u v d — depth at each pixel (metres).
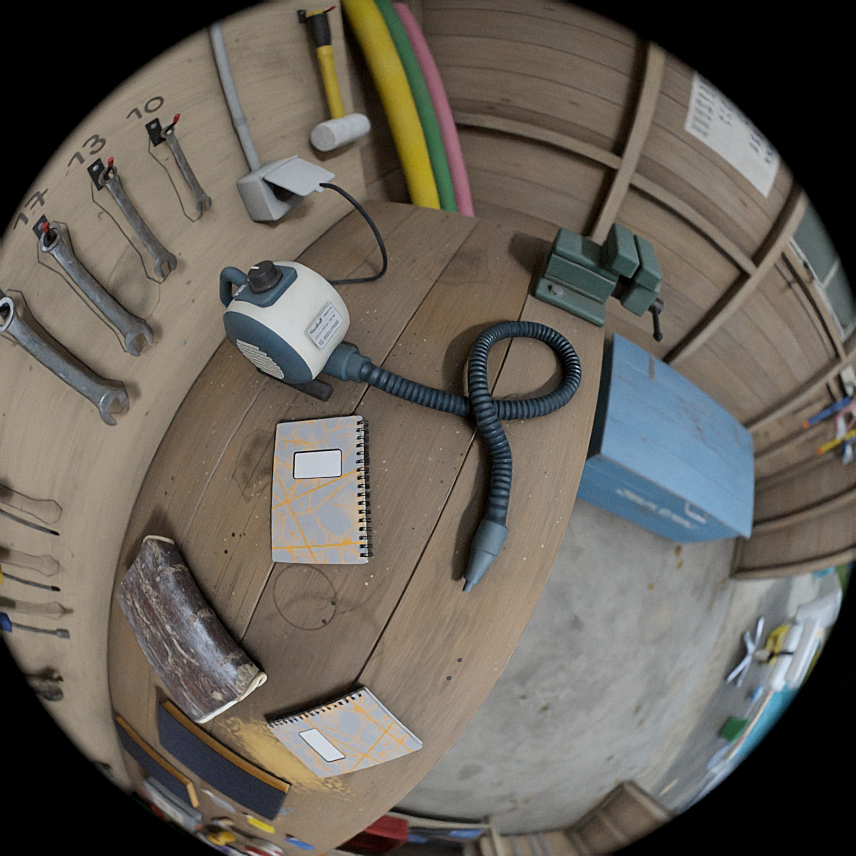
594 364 0.335
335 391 0.330
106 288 0.150
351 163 0.389
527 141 0.447
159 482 0.296
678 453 0.645
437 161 0.465
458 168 0.526
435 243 0.425
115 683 0.157
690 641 0.767
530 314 0.364
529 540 0.267
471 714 0.202
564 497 0.279
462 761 0.693
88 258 0.106
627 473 0.701
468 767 0.673
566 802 0.431
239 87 0.101
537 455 0.296
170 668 0.164
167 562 0.220
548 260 0.353
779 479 0.661
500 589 0.252
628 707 0.695
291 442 0.298
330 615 0.246
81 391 0.147
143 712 0.149
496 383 0.327
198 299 0.292
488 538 0.244
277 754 0.169
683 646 0.767
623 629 0.877
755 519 0.816
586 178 0.468
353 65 0.211
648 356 0.764
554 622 0.931
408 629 0.241
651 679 0.736
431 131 0.390
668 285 0.595
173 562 0.227
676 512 0.726
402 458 0.300
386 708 0.208
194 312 0.296
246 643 0.231
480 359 0.291
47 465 0.123
